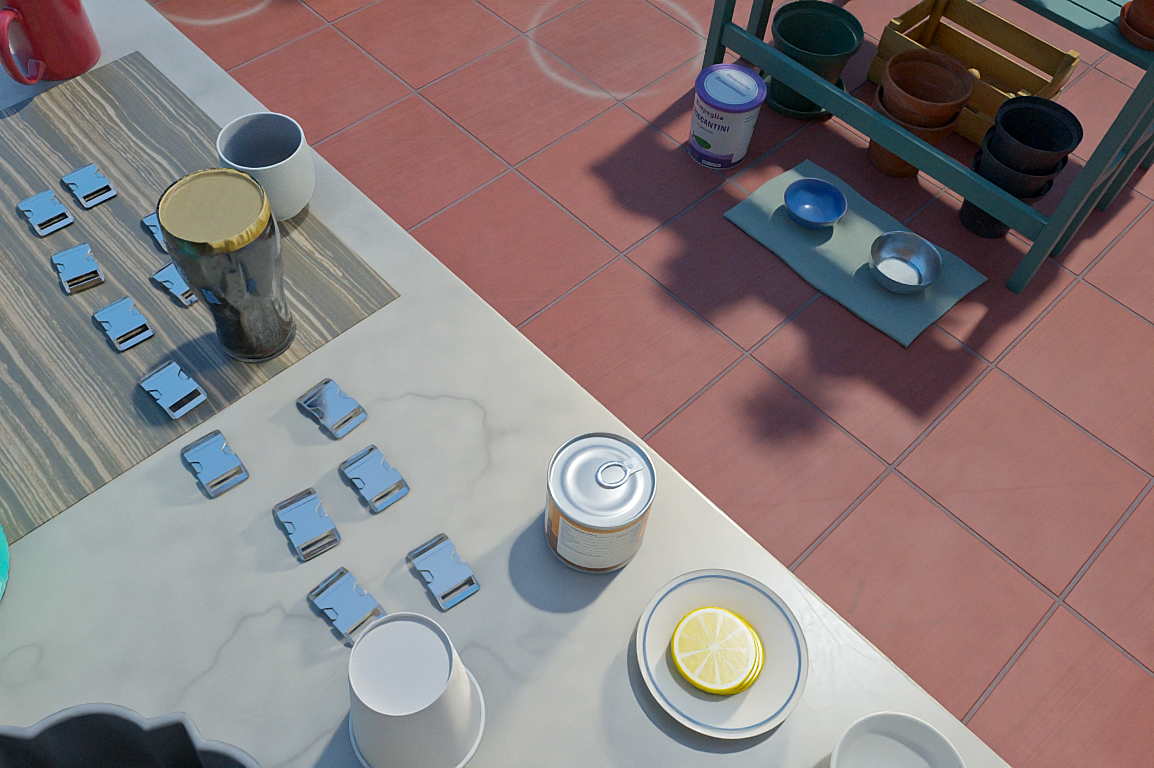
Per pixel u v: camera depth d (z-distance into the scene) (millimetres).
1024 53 2182
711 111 1936
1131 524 1608
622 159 2059
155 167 908
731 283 1872
